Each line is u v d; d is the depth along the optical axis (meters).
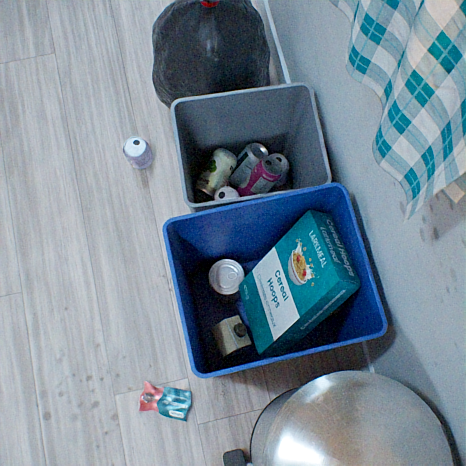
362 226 1.308
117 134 1.736
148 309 1.600
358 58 0.842
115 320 1.591
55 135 1.733
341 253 1.285
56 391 1.541
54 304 1.602
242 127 1.523
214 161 1.572
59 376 1.551
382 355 1.374
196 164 1.675
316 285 1.266
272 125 1.537
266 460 0.981
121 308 1.600
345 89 1.217
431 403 1.119
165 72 1.530
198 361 1.271
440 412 1.082
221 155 1.574
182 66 1.484
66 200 1.680
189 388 1.546
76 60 1.800
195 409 1.532
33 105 1.759
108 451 1.503
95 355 1.566
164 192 1.689
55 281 1.618
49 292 1.610
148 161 1.691
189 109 1.404
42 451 1.502
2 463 1.494
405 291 1.126
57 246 1.644
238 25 1.448
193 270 1.590
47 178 1.698
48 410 1.529
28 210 1.672
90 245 1.646
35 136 1.732
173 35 1.478
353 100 1.183
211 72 1.462
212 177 1.558
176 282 1.193
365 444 0.964
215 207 1.342
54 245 1.645
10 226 1.659
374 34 0.785
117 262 1.634
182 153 1.405
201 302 1.602
